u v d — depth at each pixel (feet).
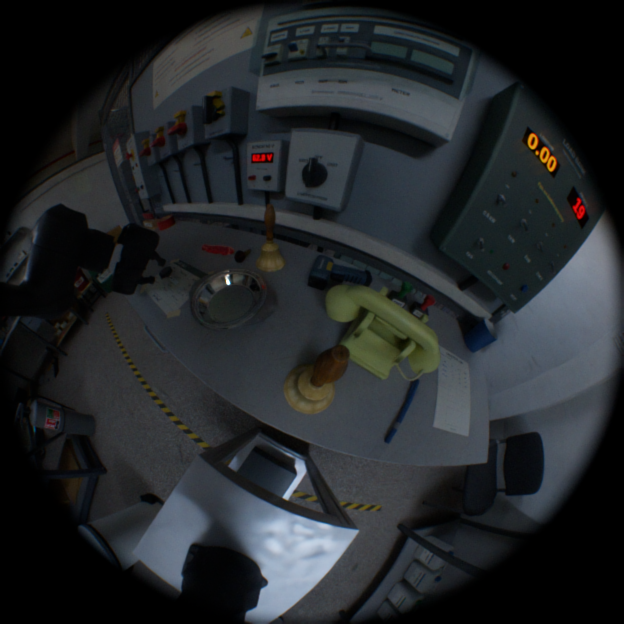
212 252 1.253
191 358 0.700
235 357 0.763
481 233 0.497
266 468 1.604
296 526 0.386
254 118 0.573
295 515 0.444
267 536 0.304
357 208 1.026
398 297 1.118
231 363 0.739
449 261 0.953
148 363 2.688
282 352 0.829
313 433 0.599
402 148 0.532
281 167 0.837
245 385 0.688
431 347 0.589
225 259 1.239
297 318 0.976
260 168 0.857
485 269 0.613
